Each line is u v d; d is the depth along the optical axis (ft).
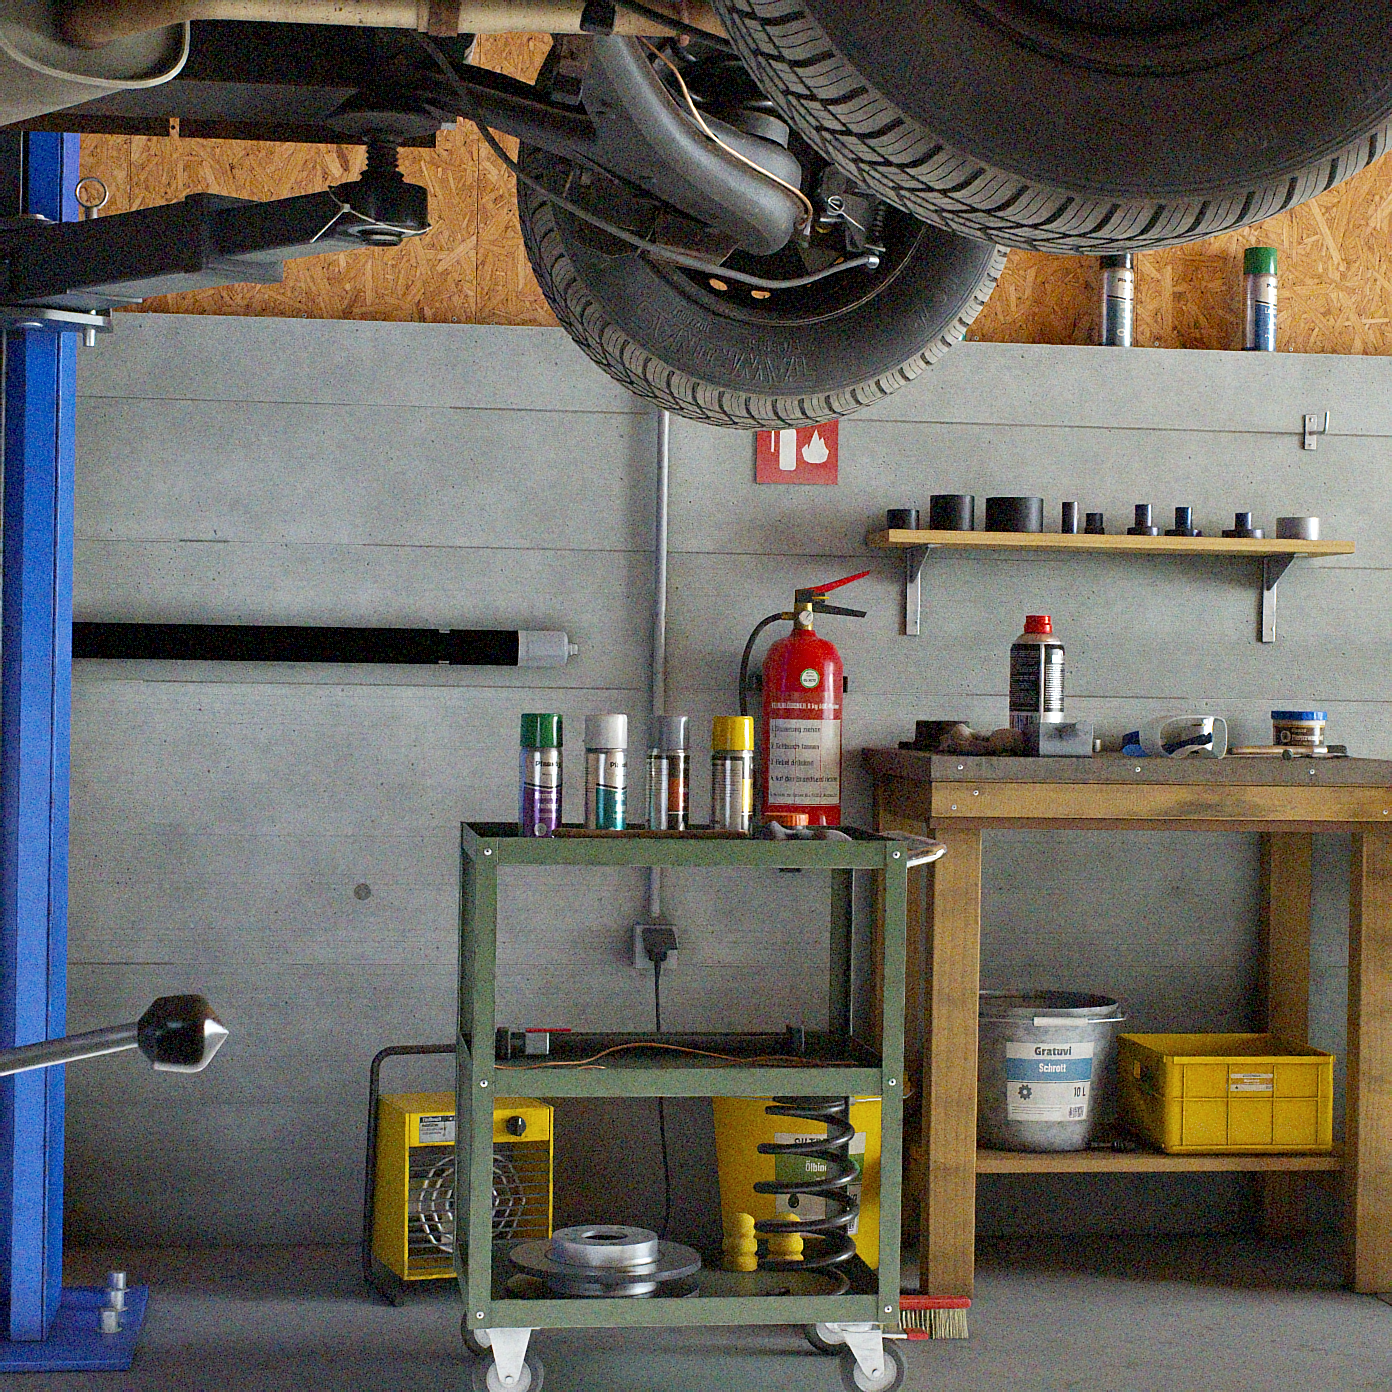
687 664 16.535
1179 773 15.054
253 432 16.166
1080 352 16.851
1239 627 17.011
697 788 16.546
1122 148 6.511
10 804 14.328
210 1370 13.269
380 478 16.271
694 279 11.969
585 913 16.458
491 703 16.370
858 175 6.901
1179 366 16.939
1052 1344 14.082
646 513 16.493
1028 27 6.528
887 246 11.858
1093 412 16.865
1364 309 17.442
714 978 16.571
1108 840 16.902
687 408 11.687
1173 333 17.270
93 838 16.055
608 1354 13.716
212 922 16.154
